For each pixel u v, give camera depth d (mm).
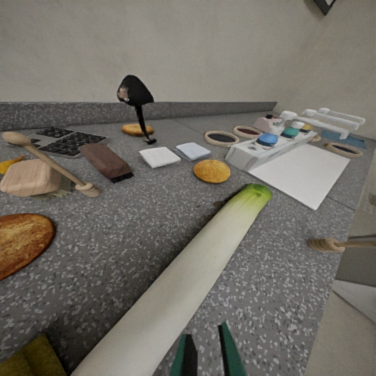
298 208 203
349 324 701
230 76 470
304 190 232
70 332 87
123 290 106
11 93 237
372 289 602
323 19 495
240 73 484
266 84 621
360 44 511
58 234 131
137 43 274
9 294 96
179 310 77
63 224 139
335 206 218
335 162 342
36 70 232
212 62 393
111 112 338
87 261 118
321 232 175
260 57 476
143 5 239
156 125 388
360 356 620
